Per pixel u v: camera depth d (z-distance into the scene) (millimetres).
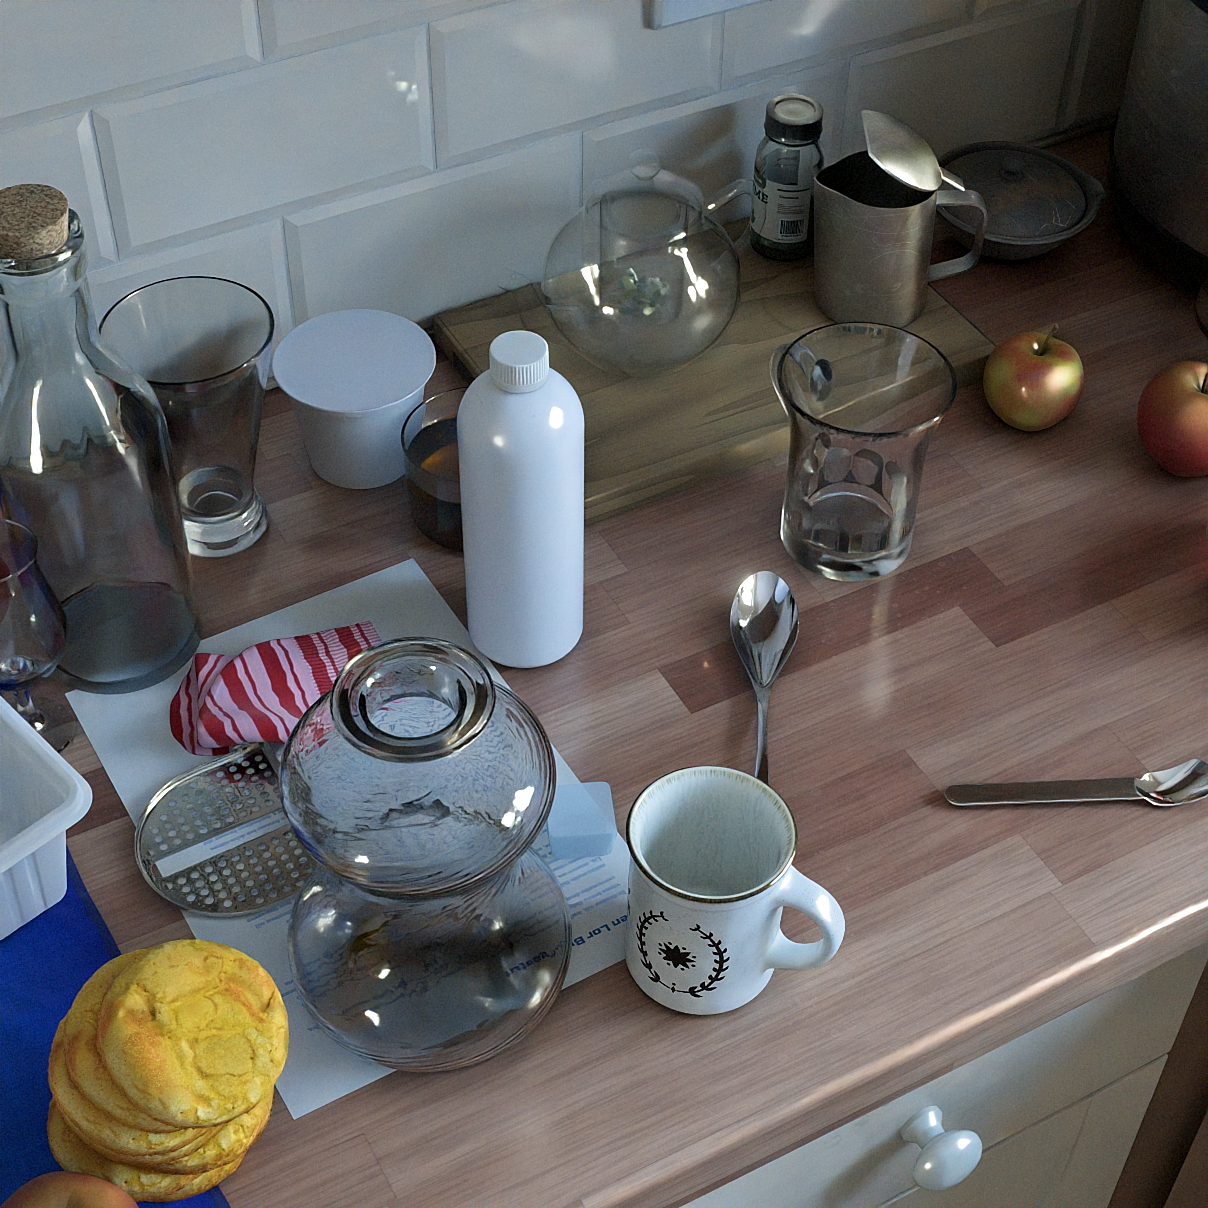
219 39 1081
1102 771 1043
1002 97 1410
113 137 1088
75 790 922
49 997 934
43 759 936
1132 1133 1215
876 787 1033
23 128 1060
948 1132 1013
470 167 1224
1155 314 1320
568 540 1029
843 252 1237
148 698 1069
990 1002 942
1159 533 1171
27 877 936
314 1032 925
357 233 1212
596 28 1200
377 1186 871
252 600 1123
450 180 1221
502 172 1236
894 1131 1025
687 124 1284
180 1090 775
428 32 1147
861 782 1036
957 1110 1049
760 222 1302
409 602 1123
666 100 1264
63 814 915
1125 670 1094
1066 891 988
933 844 1008
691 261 1319
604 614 1118
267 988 808
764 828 915
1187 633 1114
